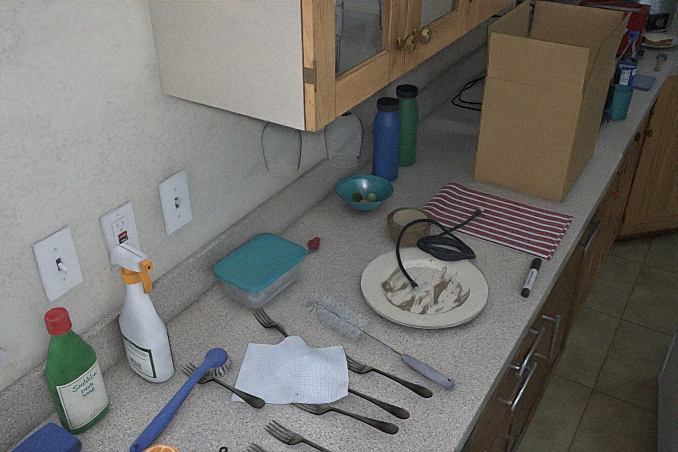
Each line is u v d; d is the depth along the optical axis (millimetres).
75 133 1045
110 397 1181
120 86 1096
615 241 3214
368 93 1152
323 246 1577
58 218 1064
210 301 1406
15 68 927
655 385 2429
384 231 1631
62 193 1057
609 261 3080
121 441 1100
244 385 1203
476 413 1155
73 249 1102
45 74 970
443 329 1329
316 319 1356
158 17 1099
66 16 973
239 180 1453
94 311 1191
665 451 2034
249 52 1030
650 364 2519
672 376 2186
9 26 902
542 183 1748
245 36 1020
